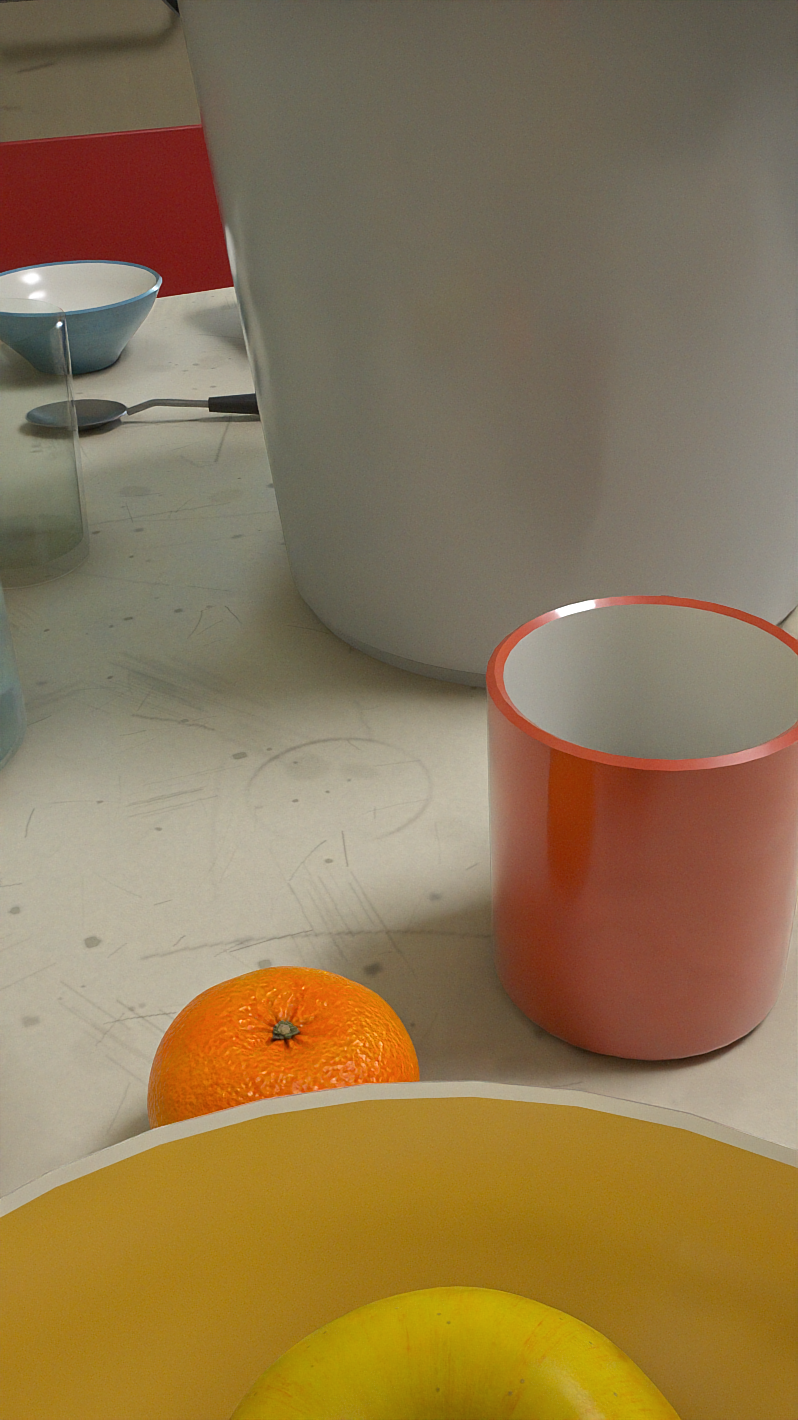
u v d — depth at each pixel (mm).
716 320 433
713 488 471
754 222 418
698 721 387
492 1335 189
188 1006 328
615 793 315
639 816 317
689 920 332
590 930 340
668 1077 358
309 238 444
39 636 570
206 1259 249
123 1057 372
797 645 350
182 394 808
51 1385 236
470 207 411
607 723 393
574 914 340
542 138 395
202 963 401
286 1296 251
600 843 324
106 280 884
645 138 395
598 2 373
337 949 404
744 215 415
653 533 475
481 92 390
